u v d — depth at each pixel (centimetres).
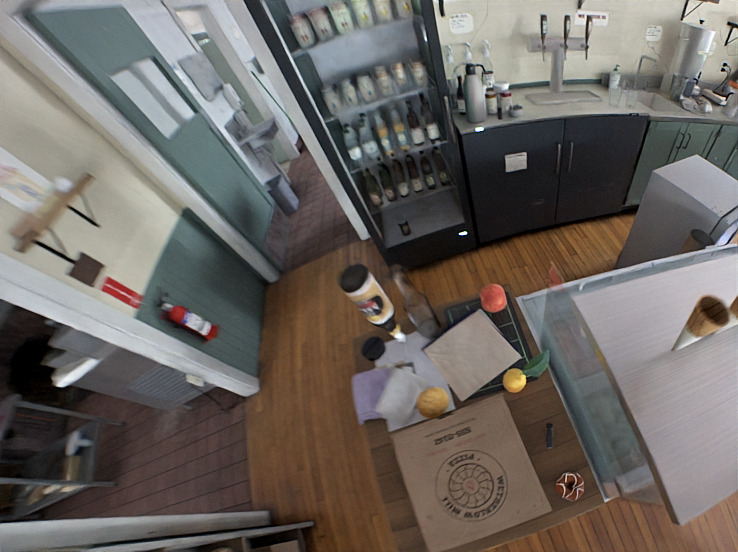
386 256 173.1
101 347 79.3
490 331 70.5
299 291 197.1
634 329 40.7
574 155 147.3
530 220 189.5
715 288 43.4
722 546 124.1
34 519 116.3
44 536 33.3
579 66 134.5
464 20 95.8
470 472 55.0
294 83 67.0
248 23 61.2
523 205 174.8
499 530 50.8
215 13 124.9
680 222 116.5
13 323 117.9
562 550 130.2
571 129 129.8
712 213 99.4
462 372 66.8
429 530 50.9
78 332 66.6
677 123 136.1
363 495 141.8
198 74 110.7
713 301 29.7
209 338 123.6
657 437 34.9
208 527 92.4
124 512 128.3
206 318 130.3
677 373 38.0
